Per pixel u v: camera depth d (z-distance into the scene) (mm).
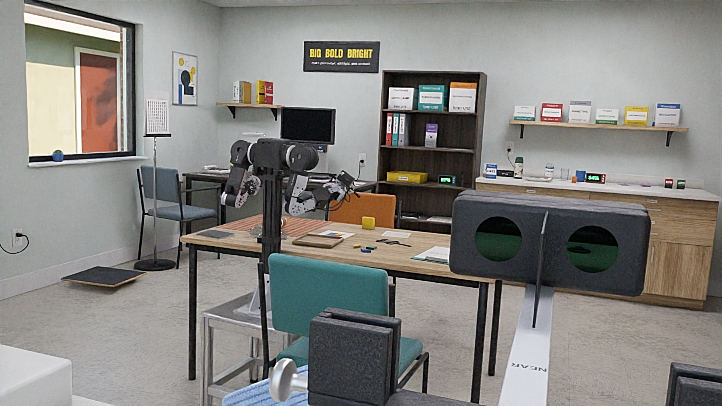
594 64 5046
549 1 5105
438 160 5582
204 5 5910
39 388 787
